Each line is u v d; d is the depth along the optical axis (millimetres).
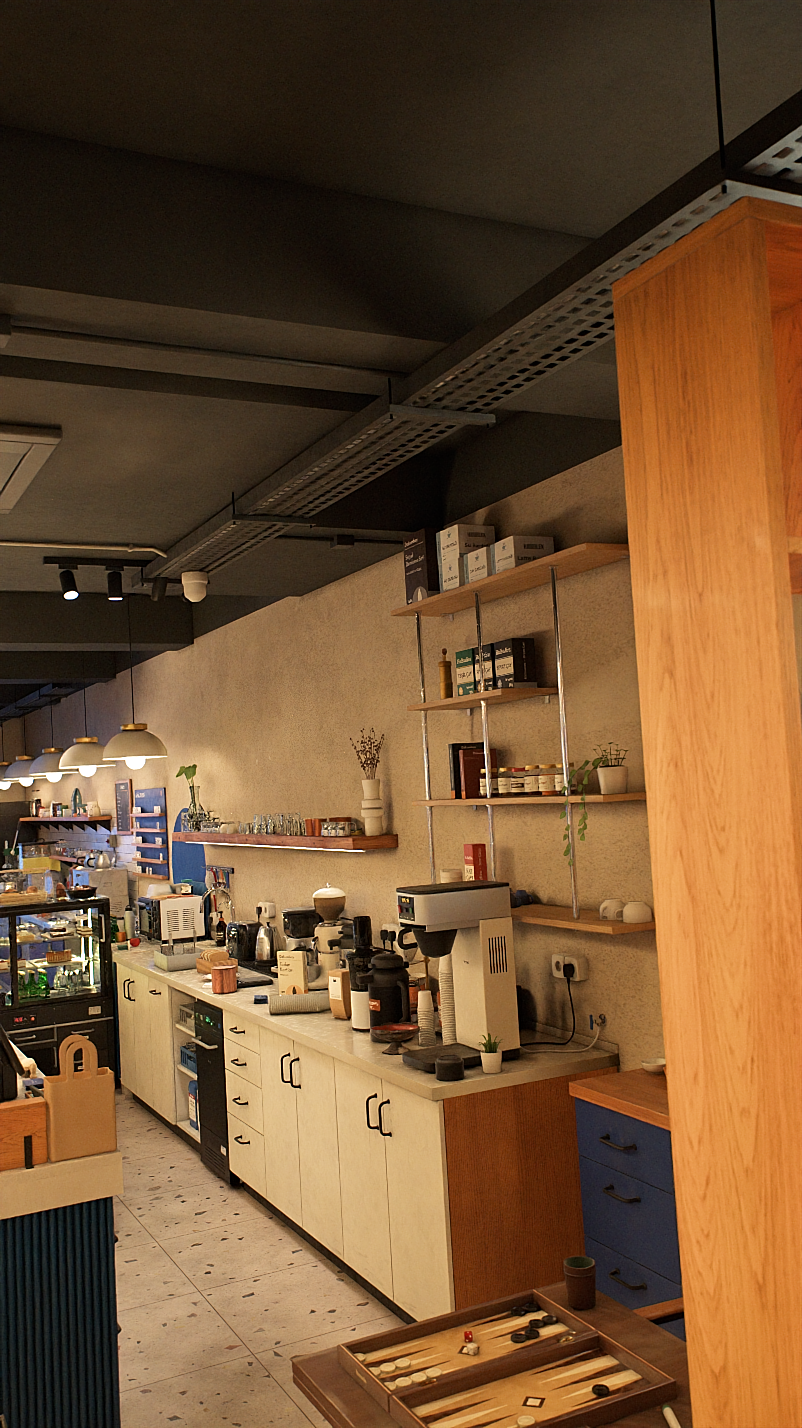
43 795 13463
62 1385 3207
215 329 2761
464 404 3152
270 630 7018
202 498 4308
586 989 4290
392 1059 4227
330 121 2536
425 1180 3900
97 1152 3301
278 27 2221
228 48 2275
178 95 2415
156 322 2703
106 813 10753
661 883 1461
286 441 3668
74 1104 3284
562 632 4369
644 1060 3869
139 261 2595
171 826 8951
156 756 8182
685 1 2218
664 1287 3418
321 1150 4672
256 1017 5236
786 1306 1296
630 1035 4071
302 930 6023
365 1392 2240
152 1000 6844
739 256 1319
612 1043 4151
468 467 4942
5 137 2489
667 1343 2364
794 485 1570
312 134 2582
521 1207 3911
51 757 10560
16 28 2187
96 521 4571
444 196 2883
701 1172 1410
